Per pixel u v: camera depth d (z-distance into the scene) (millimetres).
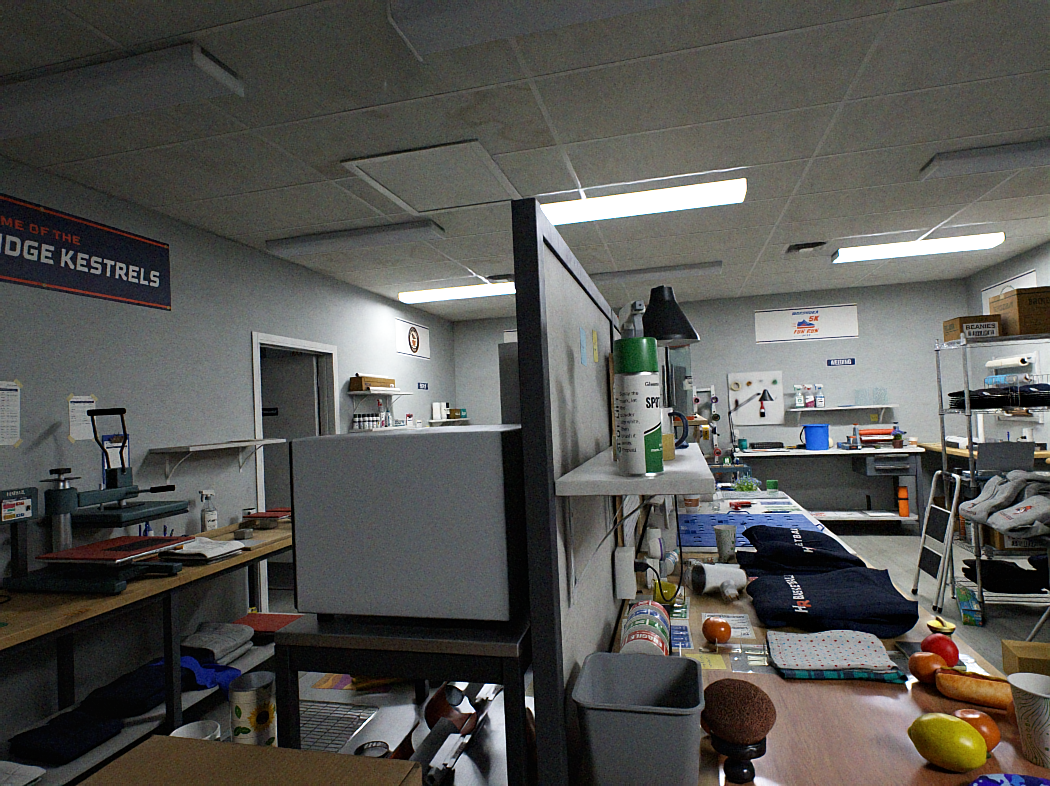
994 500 3325
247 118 2513
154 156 2824
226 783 745
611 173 3283
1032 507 3060
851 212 4177
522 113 2578
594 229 4297
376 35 2007
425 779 982
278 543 3349
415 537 923
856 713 1064
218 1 1812
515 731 849
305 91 2328
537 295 857
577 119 2653
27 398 2800
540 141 2853
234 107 2421
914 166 3384
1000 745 948
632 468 879
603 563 1430
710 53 2199
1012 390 4032
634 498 2032
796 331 7185
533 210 861
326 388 5296
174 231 3683
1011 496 3287
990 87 2540
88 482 3066
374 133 2697
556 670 842
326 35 1995
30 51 2008
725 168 3287
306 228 3980
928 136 2997
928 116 2780
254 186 3236
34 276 2857
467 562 902
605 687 997
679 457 1168
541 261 877
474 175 3207
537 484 853
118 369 3264
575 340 1198
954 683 1084
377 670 906
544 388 854
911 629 1438
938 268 6198
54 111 2261
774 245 4973
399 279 5576
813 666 1215
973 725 927
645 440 875
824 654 1277
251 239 4162
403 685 1493
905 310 6910
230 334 4102
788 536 2037
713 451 7152
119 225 3316
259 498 4280
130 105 2244
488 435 897
